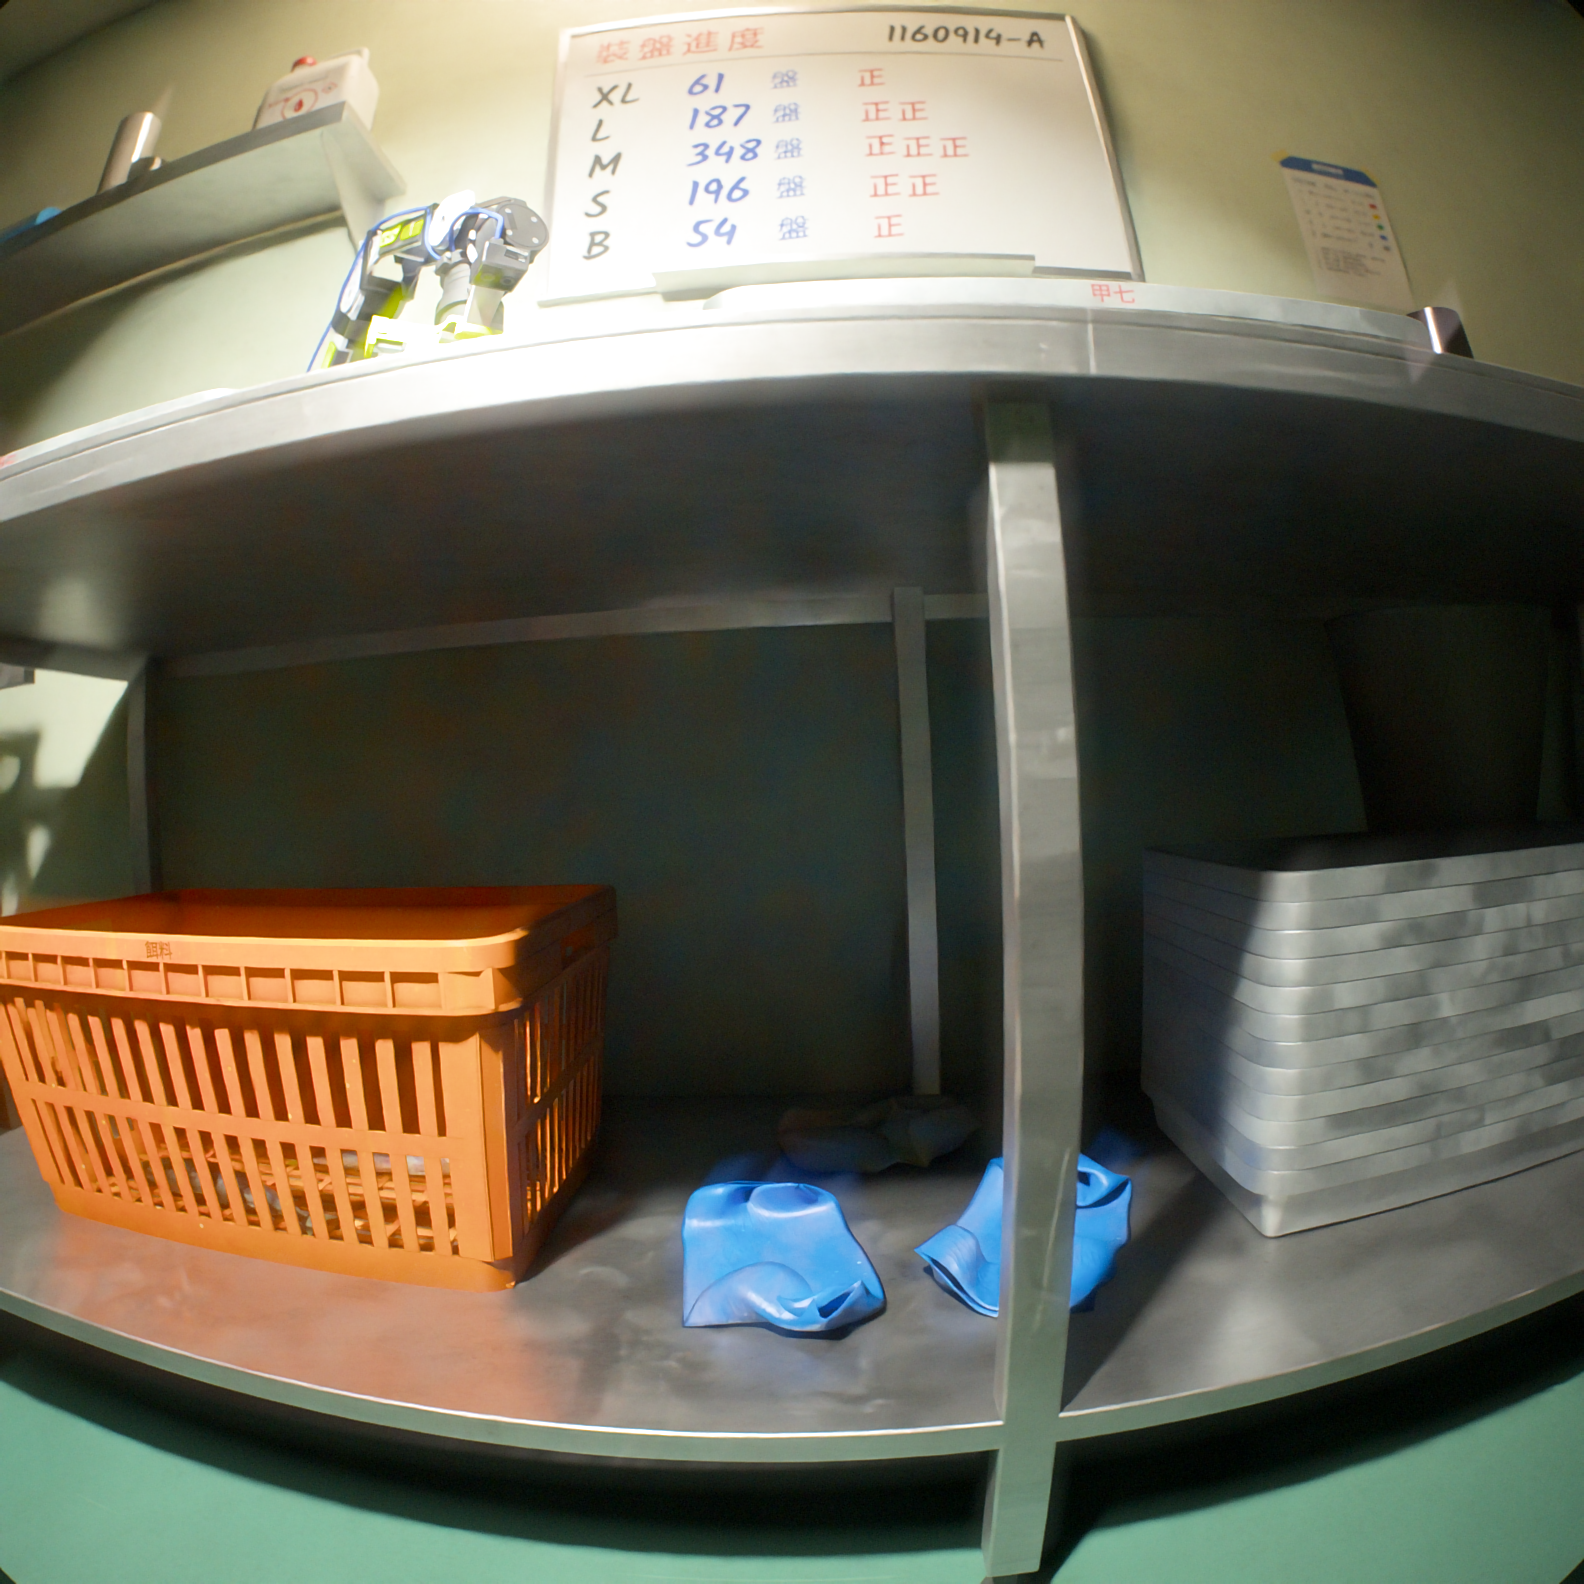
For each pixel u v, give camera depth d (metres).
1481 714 0.735
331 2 1.306
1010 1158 0.512
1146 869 0.977
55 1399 0.621
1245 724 1.254
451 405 0.479
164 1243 0.691
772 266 1.218
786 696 1.277
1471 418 0.458
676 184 1.263
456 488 0.705
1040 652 0.499
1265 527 0.882
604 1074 1.287
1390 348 0.459
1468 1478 0.489
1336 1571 0.446
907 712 1.199
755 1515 0.638
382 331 0.726
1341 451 0.637
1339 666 0.860
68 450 0.489
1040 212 1.244
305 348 1.303
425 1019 0.660
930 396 0.581
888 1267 0.736
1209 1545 0.522
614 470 0.702
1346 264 1.241
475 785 1.292
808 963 1.277
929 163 1.250
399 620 1.213
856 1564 0.569
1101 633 1.261
